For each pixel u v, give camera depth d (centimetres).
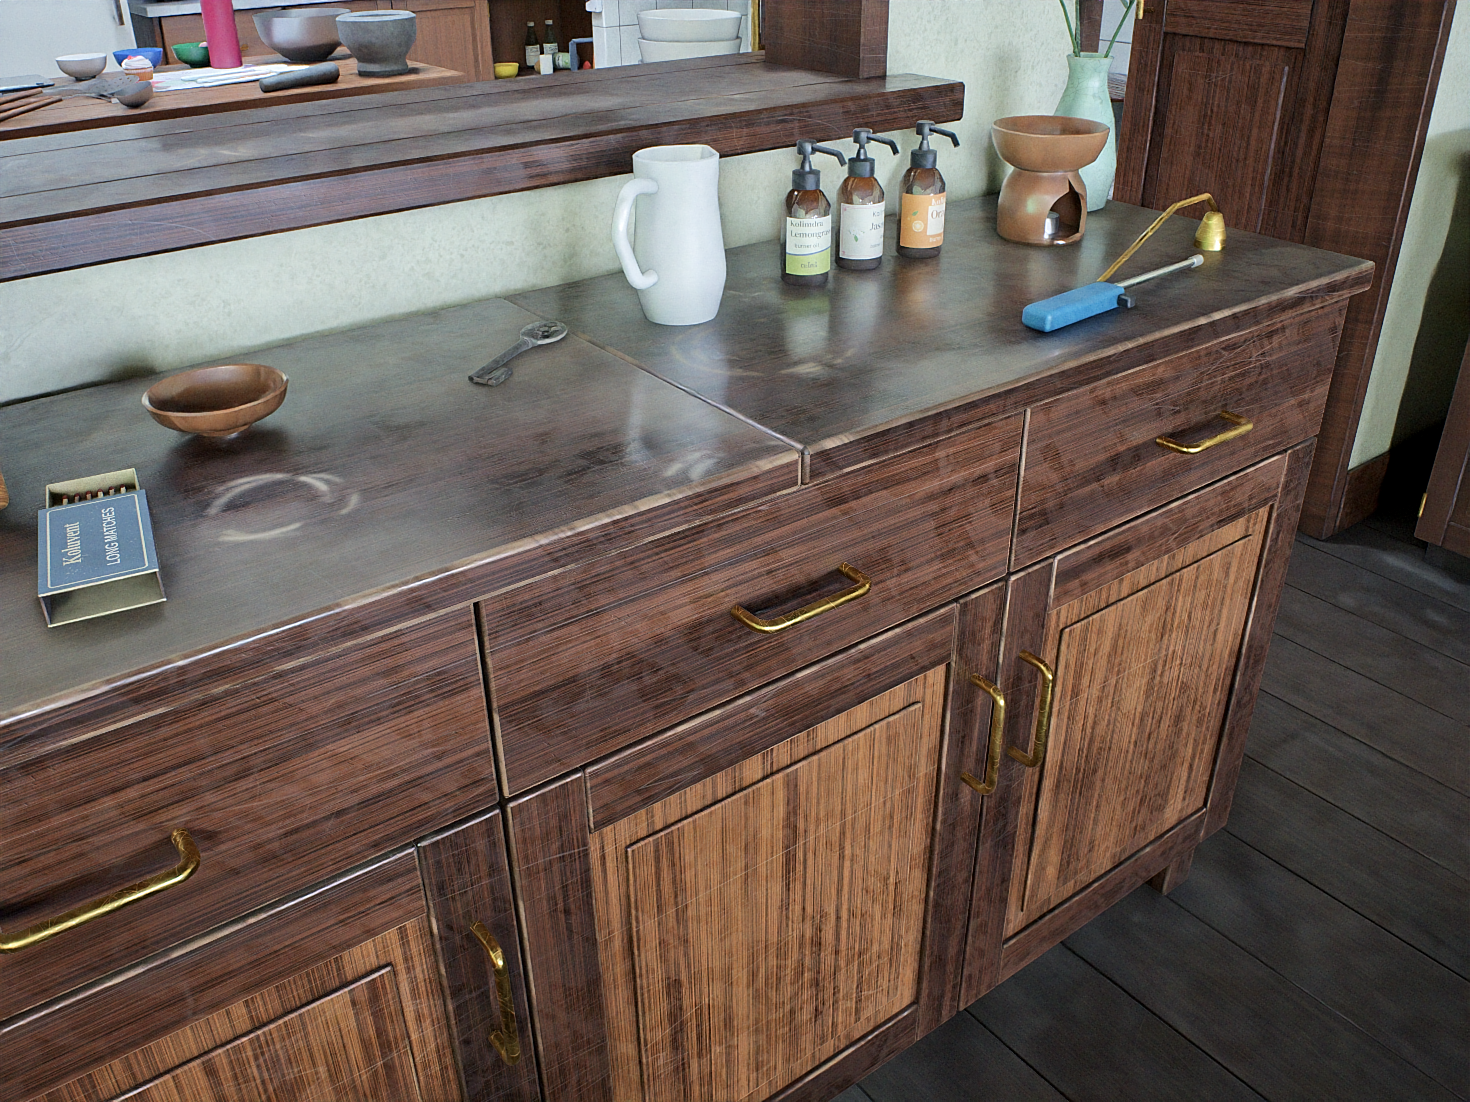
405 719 73.4
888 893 114.3
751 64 141.4
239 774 68.0
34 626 64.6
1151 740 135.2
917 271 119.7
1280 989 148.1
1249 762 186.3
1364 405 237.6
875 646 98.2
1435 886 162.6
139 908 67.3
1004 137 123.4
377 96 124.8
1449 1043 140.3
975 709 110.7
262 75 277.6
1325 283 117.3
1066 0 146.7
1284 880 164.2
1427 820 174.0
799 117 117.2
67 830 63.0
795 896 105.3
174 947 70.2
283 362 99.5
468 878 81.4
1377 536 248.5
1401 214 215.6
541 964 89.0
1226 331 109.7
